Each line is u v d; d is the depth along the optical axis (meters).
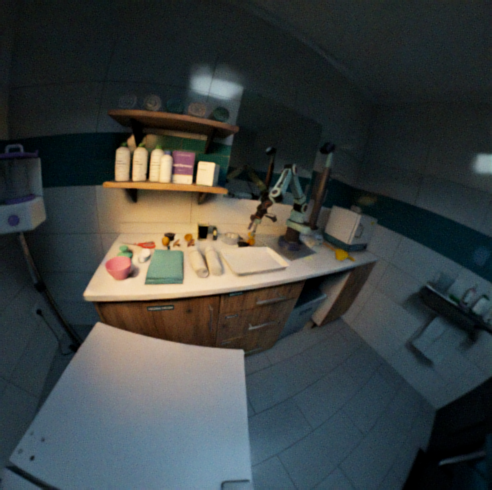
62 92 0.332
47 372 0.435
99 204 0.706
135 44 0.381
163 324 0.594
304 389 0.902
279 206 1.239
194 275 0.642
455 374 0.477
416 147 0.887
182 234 0.992
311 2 0.327
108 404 0.178
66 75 0.296
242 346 0.938
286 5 0.384
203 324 0.690
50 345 0.561
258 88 0.772
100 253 0.812
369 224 1.254
